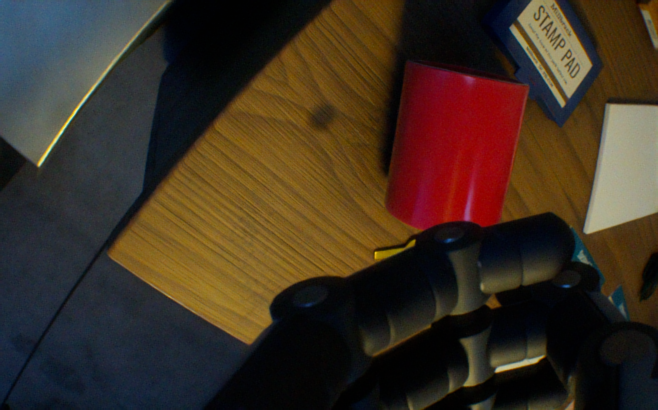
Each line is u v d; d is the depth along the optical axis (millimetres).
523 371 115
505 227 99
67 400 1297
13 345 1153
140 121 1071
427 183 271
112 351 1288
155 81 1046
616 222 456
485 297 101
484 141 254
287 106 291
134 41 242
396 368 99
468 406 110
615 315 89
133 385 1363
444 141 258
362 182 331
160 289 311
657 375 66
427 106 259
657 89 413
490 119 250
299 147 305
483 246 97
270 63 277
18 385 1207
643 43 380
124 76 1012
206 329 1372
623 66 380
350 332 87
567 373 87
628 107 394
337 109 303
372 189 336
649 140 427
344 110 305
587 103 379
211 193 296
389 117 318
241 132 288
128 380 1349
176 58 920
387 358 103
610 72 376
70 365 1253
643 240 510
